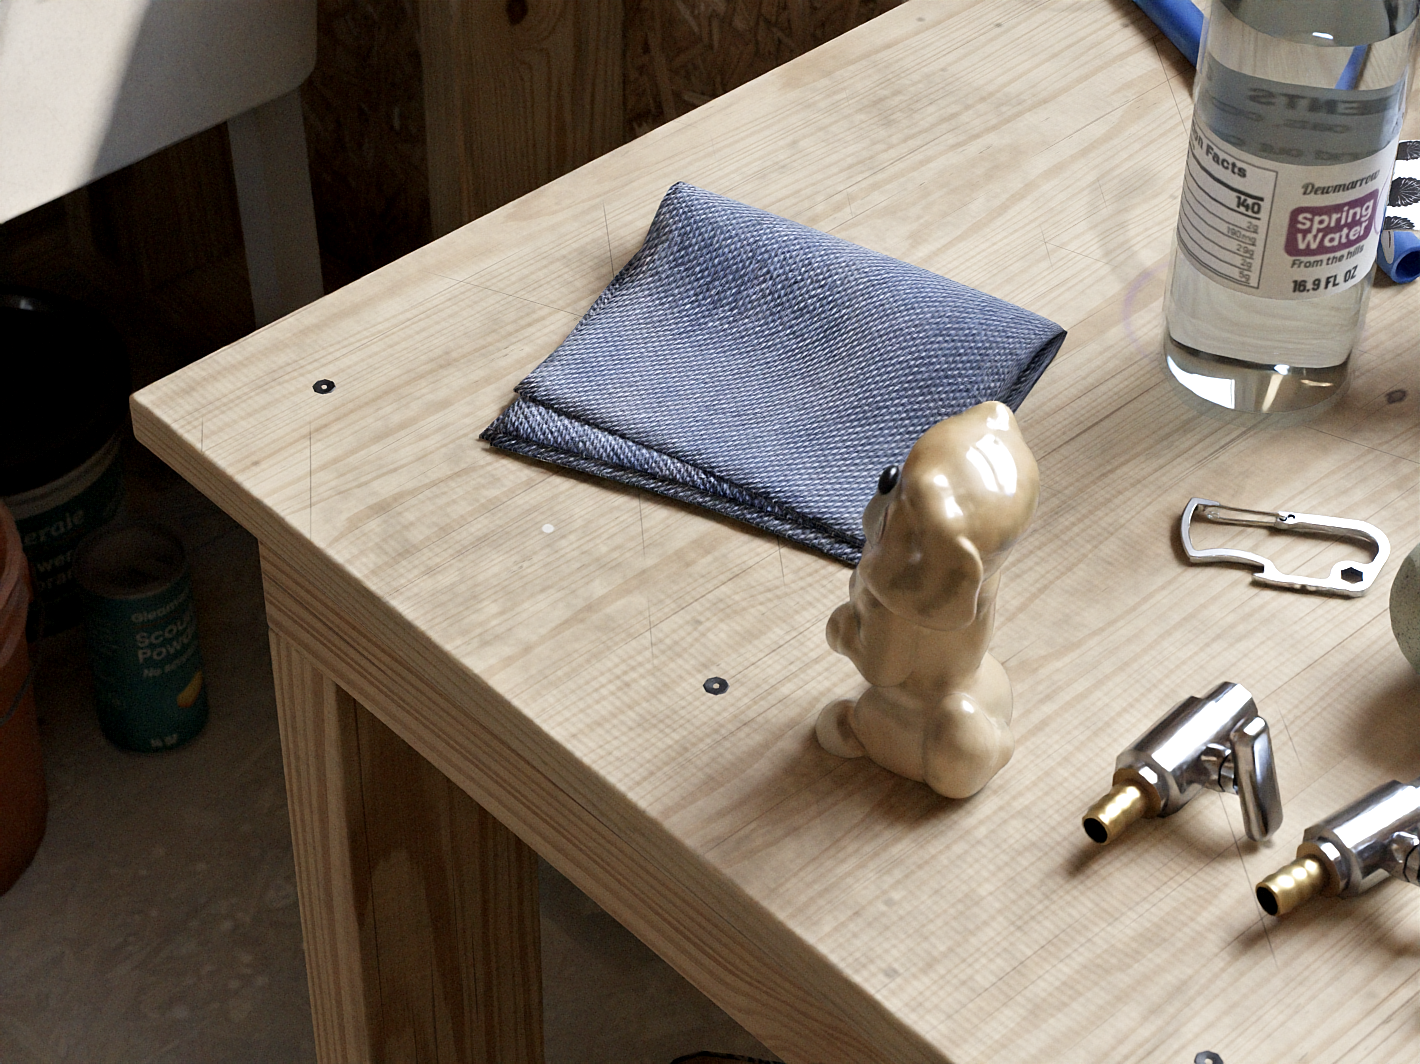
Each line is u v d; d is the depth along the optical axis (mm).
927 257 1048
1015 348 982
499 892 1183
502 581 921
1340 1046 793
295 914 1953
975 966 811
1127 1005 802
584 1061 1868
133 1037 1876
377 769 1086
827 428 965
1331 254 931
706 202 1024
